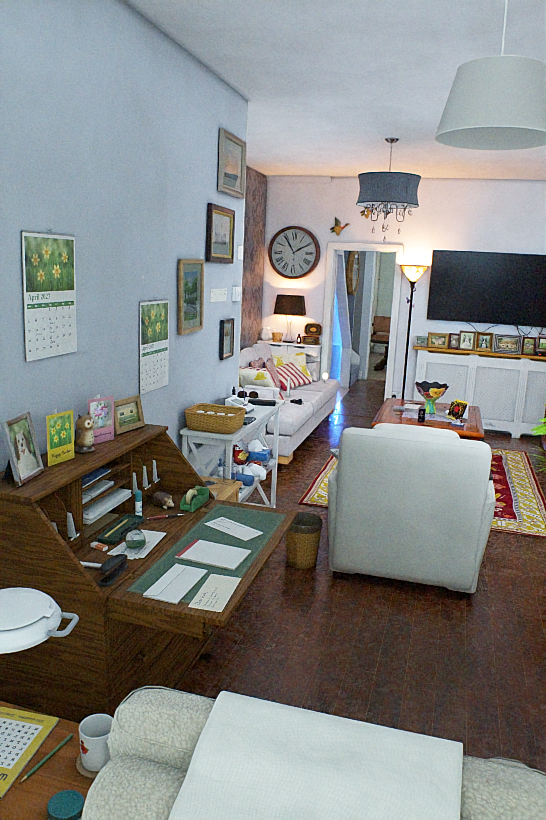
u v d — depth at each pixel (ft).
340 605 10.709
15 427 6.249
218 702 2.741
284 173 22.712
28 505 5.952
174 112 9.687
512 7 7.574
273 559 12.314
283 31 8.849
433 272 22.291
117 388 8.919
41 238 6.889
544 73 5.489
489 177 21.174
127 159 8.503
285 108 13.296
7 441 6.058
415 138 15.658
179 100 9.805
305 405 18.907
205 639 8.897
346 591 11.189
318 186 23.172
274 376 20.268
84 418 7.236
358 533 11.158
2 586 6.255
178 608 5.842
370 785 2.374
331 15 8.187
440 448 10.477
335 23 8.459
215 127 11.309
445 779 2.384
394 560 11.071
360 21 8.342
